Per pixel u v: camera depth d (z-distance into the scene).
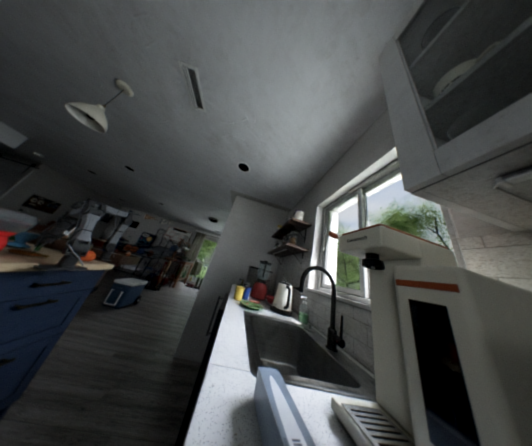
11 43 1.095
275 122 1.144
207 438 0.202
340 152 1.243
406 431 0.272
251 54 0.818
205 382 0.292
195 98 1.127
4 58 1.223
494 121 0.204
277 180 1.823
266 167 1.652
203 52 0.863
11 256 0.706
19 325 0.730
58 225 0.943
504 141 0.190
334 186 1.235
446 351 0.198
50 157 3.046
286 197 2.144
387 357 0.333
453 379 0.185
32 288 0.730
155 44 0.885
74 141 2.193
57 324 0.899
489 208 0.288
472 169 0.226
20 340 0.746
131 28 0.845
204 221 4.906
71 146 2.364
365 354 0.568
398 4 0.577
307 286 1.158
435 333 0.212
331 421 0.282
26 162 3.503
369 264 0.361
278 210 2.536
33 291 0.737
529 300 0.221
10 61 1.235
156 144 1.768
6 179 3.249
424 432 0.195
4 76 1.397
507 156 0.198
